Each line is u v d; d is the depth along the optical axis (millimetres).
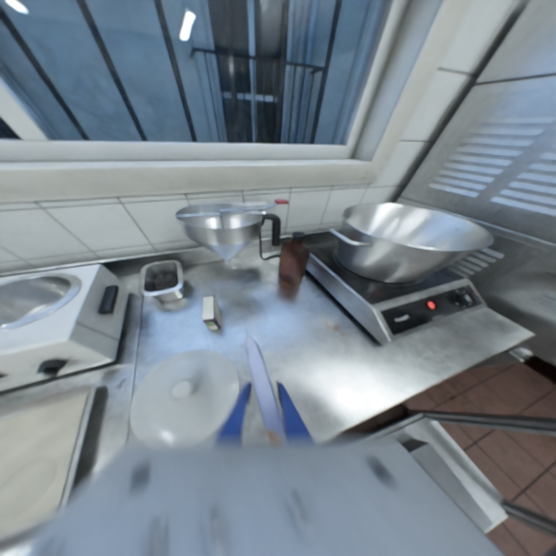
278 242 484
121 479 63
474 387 1096
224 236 334
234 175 451
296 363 378
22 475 246
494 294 537
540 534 695
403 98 430
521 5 366
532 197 420
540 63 361
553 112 365
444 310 430
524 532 697
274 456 73
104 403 314
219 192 481
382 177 611
